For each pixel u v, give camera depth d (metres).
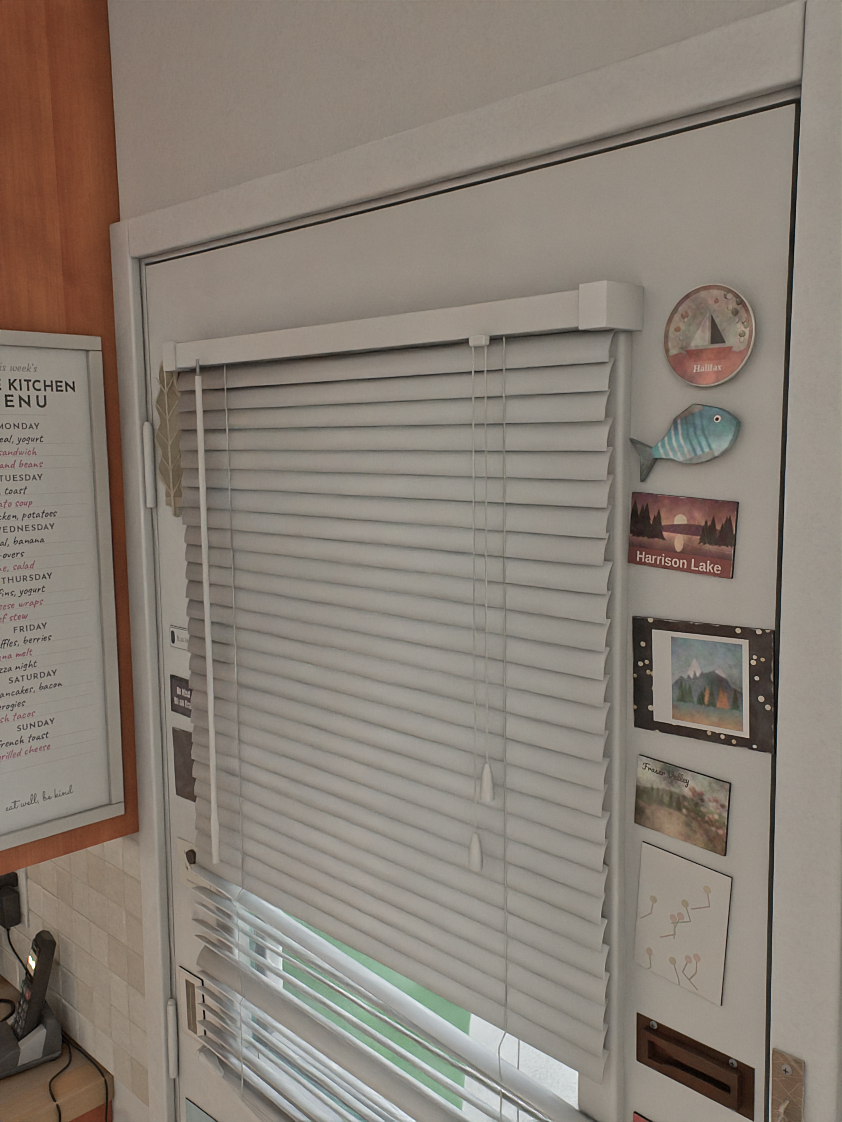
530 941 0.830
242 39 1.043
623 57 0.730
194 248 1.142
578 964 0.796
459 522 0.842
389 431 0.896
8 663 1.186
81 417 1.224
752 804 0.713
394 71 0.894
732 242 0.684
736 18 0.669
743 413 0.689
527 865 0.824
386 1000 0.960
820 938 0.670
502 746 0.833
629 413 0.752
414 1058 0.954
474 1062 0.880
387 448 0.896
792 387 0.647
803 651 0.658
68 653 1.237
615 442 0.750
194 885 1.275
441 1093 1.933
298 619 1.013
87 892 1.484
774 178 0.660
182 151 1.140
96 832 1.293
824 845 0.661
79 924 1.511
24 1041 1.491
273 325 1.052
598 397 0.735
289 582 1.022
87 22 1.204
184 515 1.149
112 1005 1.461
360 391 0.915
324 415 0.955
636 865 0.788
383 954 0.968
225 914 1.205
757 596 0.695
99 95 1.220
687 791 0.745
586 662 0.763
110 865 1.424
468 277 0.854
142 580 1.267
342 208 0.959
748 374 0.684
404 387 0.875
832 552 0.639
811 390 0.639
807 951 0.677
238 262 1.085
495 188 0.825
